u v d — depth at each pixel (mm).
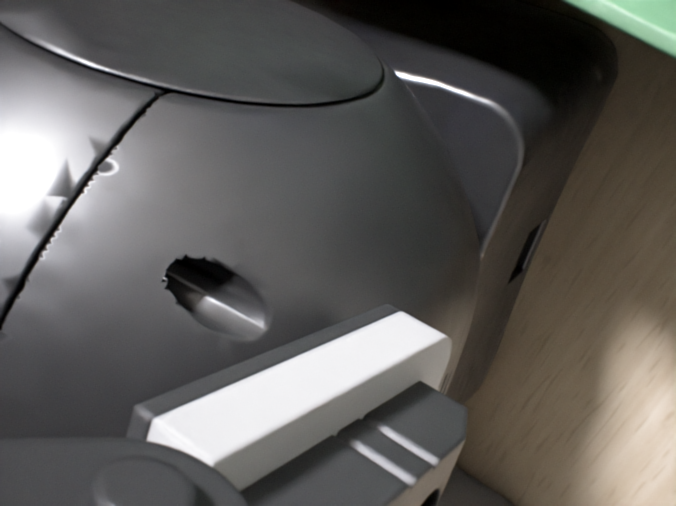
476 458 224
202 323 81
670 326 190
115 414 78
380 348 70
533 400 211
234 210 83
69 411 77
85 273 78
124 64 87
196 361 80
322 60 104
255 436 53
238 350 81
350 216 89
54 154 80
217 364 80
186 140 83
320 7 159
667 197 180
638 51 173
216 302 84
